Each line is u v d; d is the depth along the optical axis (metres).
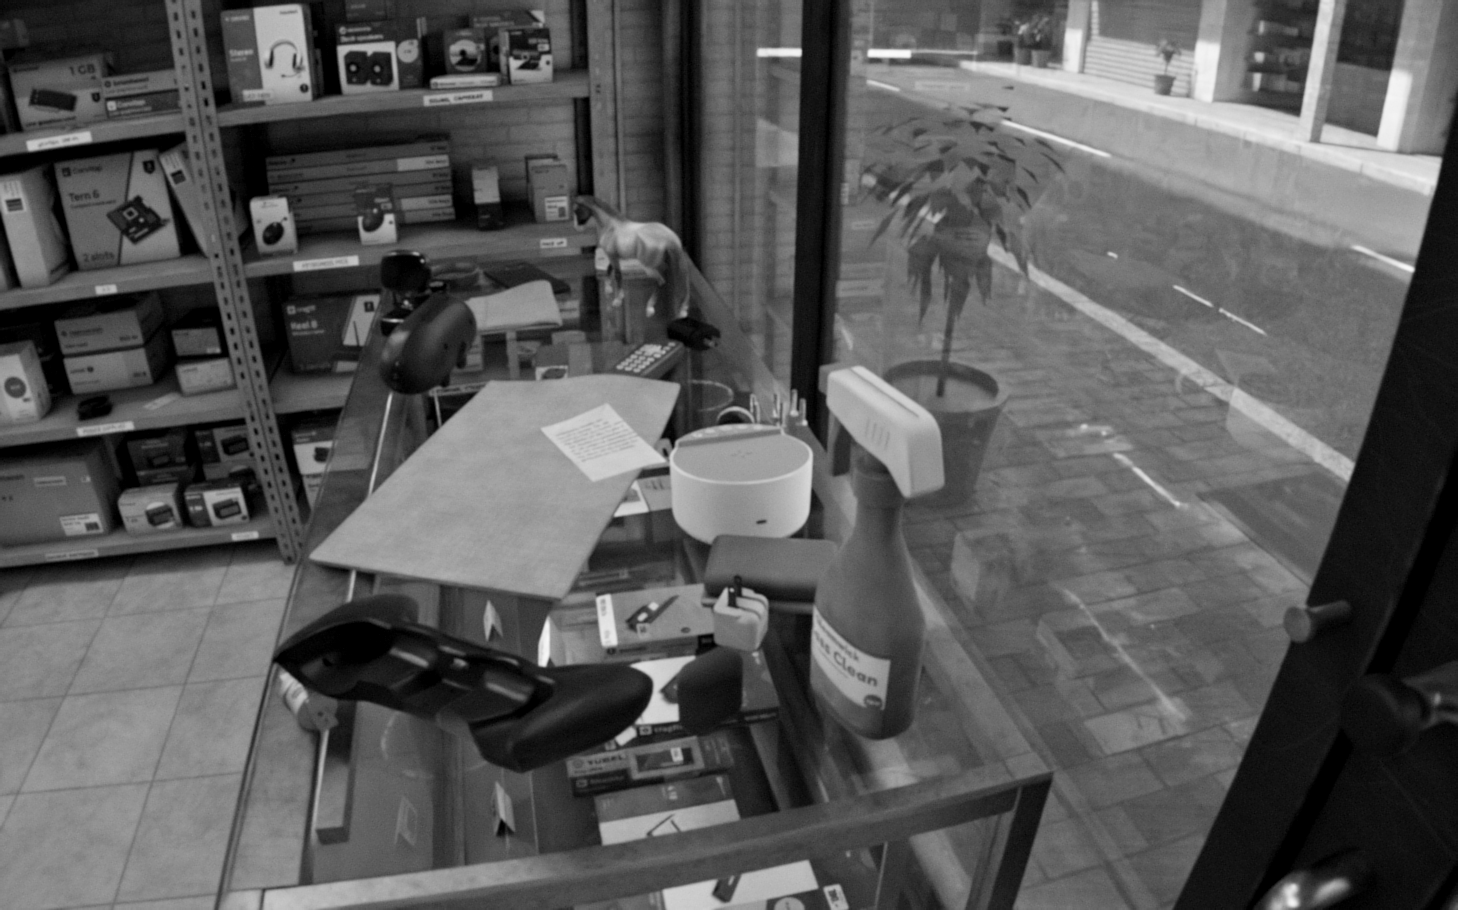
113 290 1.878
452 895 0.463
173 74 1.828
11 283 1.847
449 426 0.942
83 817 1.528
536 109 2.382
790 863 0.522
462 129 2.354
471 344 1.087
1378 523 0.361
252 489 2.396
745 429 0.819
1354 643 0.379
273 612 2.130
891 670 0.538
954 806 0.538
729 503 0.733
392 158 2.171
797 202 1.475
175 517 2.208
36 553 2.096
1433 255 0.320
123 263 1.987
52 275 1.878
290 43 1.798
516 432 0.931
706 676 0.549
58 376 2.131
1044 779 0.551
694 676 0.547
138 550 2.173
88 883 1.401
